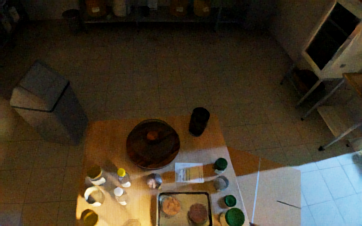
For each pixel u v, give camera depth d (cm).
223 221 81.0
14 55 266.9
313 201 177.6
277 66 300.5
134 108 226.8
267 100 253.3
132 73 261.9
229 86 262.7
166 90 248.2
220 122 225.3
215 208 88.8
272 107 246.6
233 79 272.0
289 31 314.6
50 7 314.7
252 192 169.2
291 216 158.7
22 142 188.2
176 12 315.2
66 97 160.1
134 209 85.6
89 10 289.9
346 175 196.7
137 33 321.5
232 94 254.1
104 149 101.7
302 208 173.1
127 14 309.3
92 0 277.7
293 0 296.7
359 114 209.6
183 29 340.8
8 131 193.7
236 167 182.4
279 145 213.1
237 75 278.0
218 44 321.6
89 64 266.1
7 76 240.8
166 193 90.0
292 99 258.9
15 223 144.6
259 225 153.0
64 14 295.9
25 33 301.7
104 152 100.7
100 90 239.1
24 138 191.0
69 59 269.4
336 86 185.0
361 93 159.1
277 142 215.3
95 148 101.6
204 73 274.1
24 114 149.1
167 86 252.6
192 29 343.4
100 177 92.7
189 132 112.2
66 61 266.4
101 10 295.7
